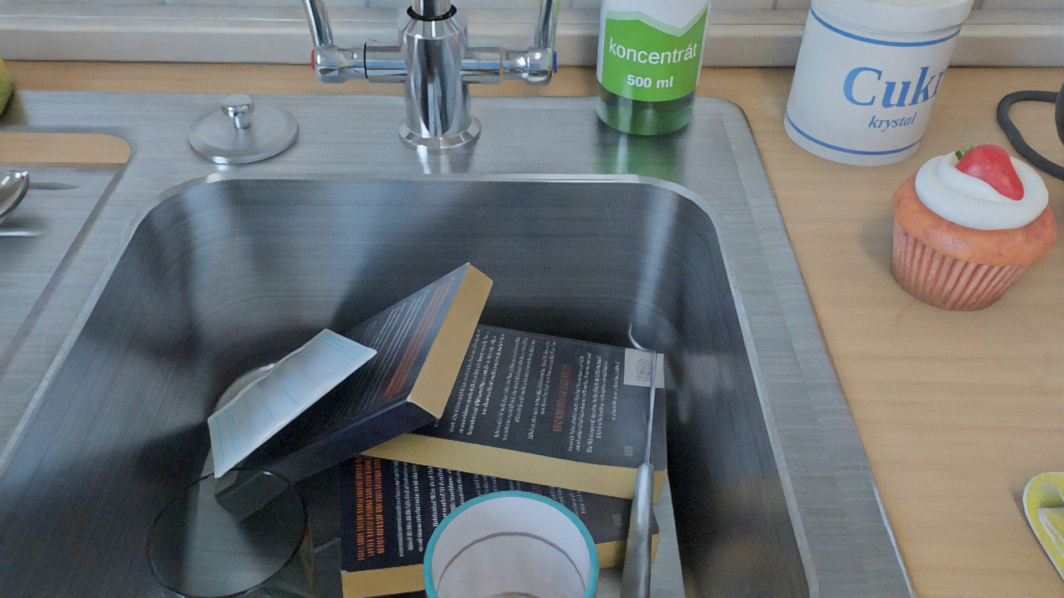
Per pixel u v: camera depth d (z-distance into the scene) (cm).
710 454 49.6
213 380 60.5
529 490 53.1
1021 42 64.4
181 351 56.3
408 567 49.0
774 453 39.4
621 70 55.4
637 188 55.2
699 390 52.9
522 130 58.8
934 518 36.9
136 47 64.8
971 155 43.5
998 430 40.4
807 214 52.5
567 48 64.7
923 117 55.2
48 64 65.5
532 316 61.4
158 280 53.7
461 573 46.6
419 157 56.3
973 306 46.0
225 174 54.9
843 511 36.8
